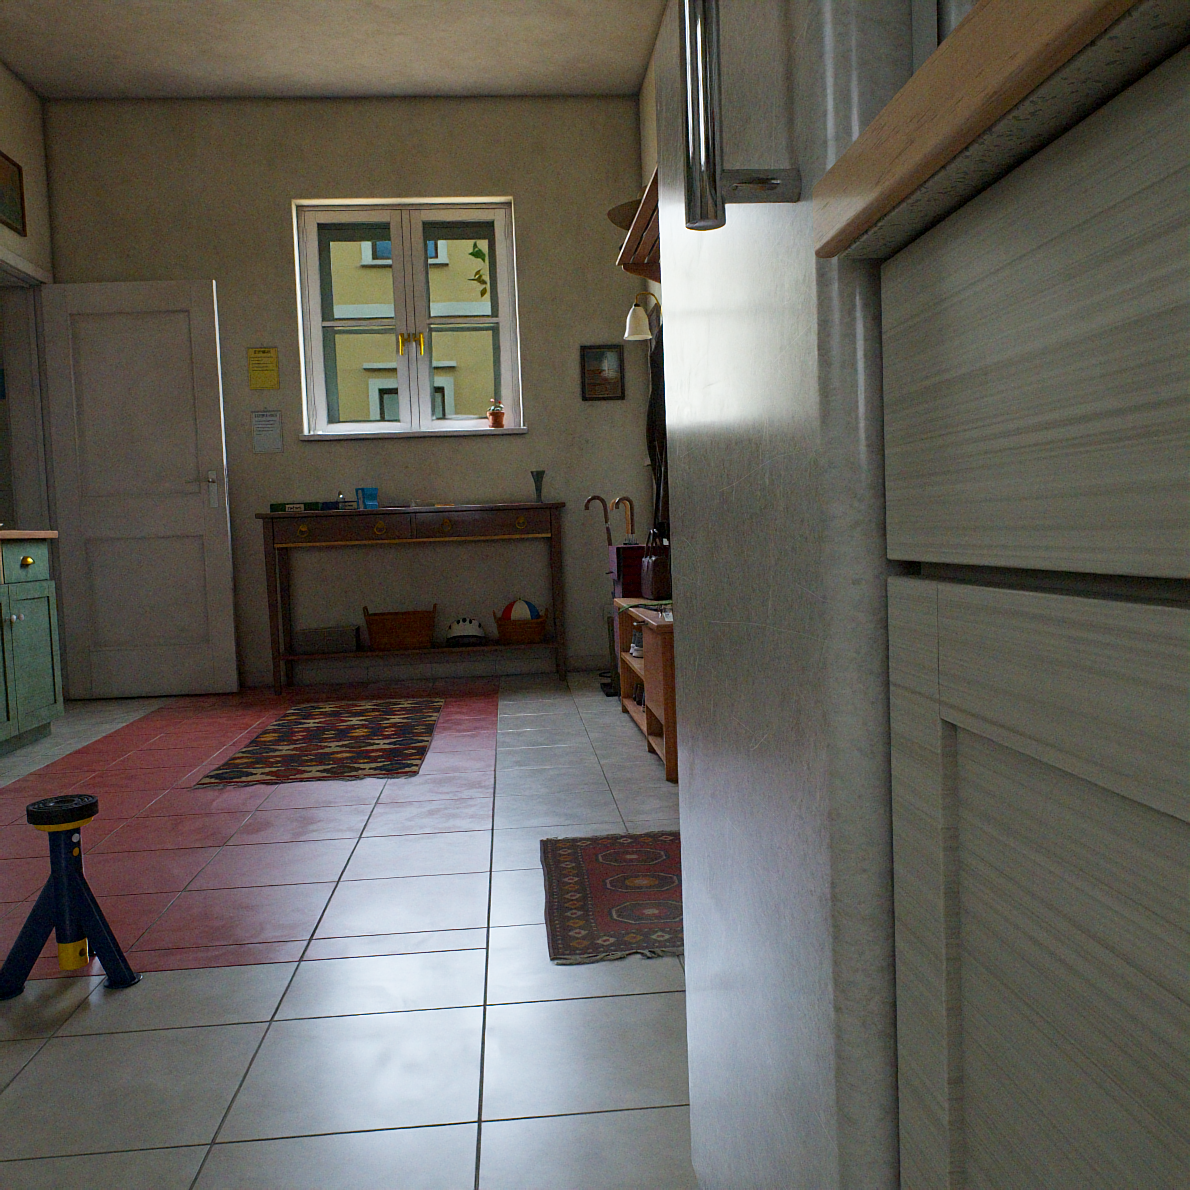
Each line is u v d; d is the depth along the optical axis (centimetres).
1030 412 36.8
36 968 187.8
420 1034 157.2
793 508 59.6
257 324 532.0
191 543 516.5
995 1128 44.0
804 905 60.9
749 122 65.8
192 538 517.0
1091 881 35.7
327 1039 156.8
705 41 54.2
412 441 541.5
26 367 511.9
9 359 511.0
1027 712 38.0
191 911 213.9
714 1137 94.5
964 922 46.1
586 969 178.1
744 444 71.0
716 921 88.9
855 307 52.0
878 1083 54.3
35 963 190.1
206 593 518.0
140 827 279.6
